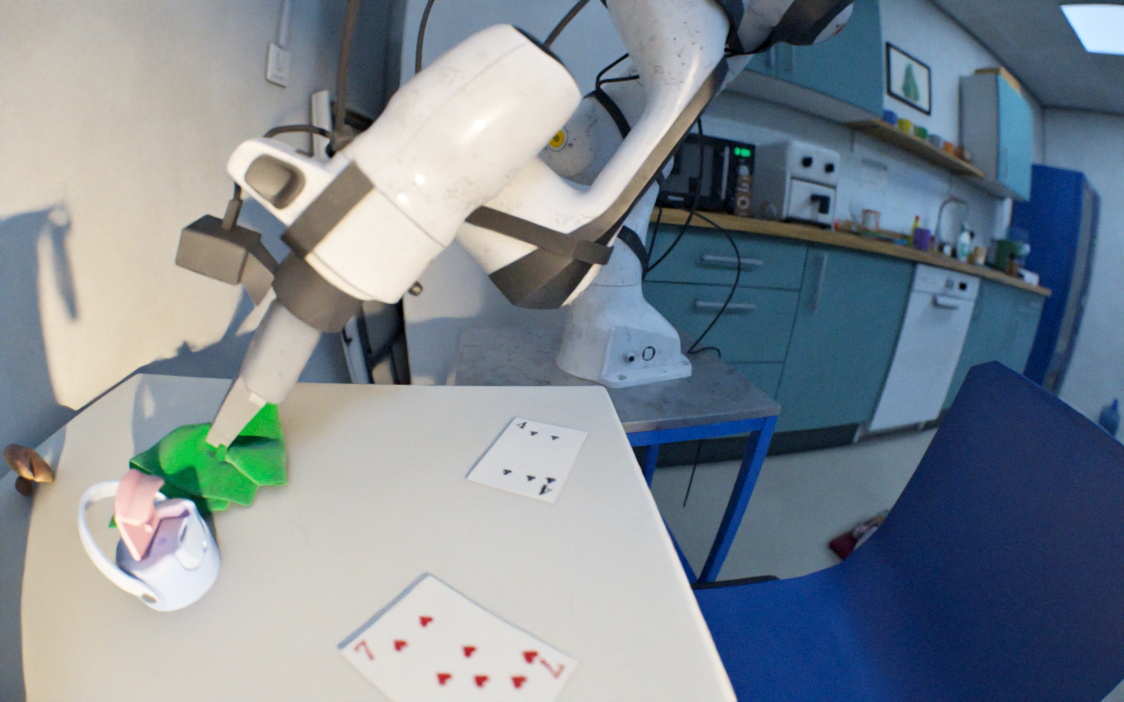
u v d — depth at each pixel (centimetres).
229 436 21.9
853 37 106.9
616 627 15.9
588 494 25.1
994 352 142.0
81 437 20.7
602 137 43.6
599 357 57.7
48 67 11.9
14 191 13.2
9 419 14.5
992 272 118.8
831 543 98.6
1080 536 12.2
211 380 35.2
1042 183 136.8
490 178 20.4
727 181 119.8
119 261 32.9
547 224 26.8
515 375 59.7
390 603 16.2
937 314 125.4
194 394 31.9
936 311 124.8
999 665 14.6
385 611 15.7
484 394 37.4
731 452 143.6
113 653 7.5
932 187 163.5
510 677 13.2
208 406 30.3
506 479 26.0
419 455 27.9
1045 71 98.8
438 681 12.7
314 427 29.8
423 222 19.4
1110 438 11.7
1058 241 132.2
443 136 17.7
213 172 50.9
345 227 17.7
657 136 25.3
